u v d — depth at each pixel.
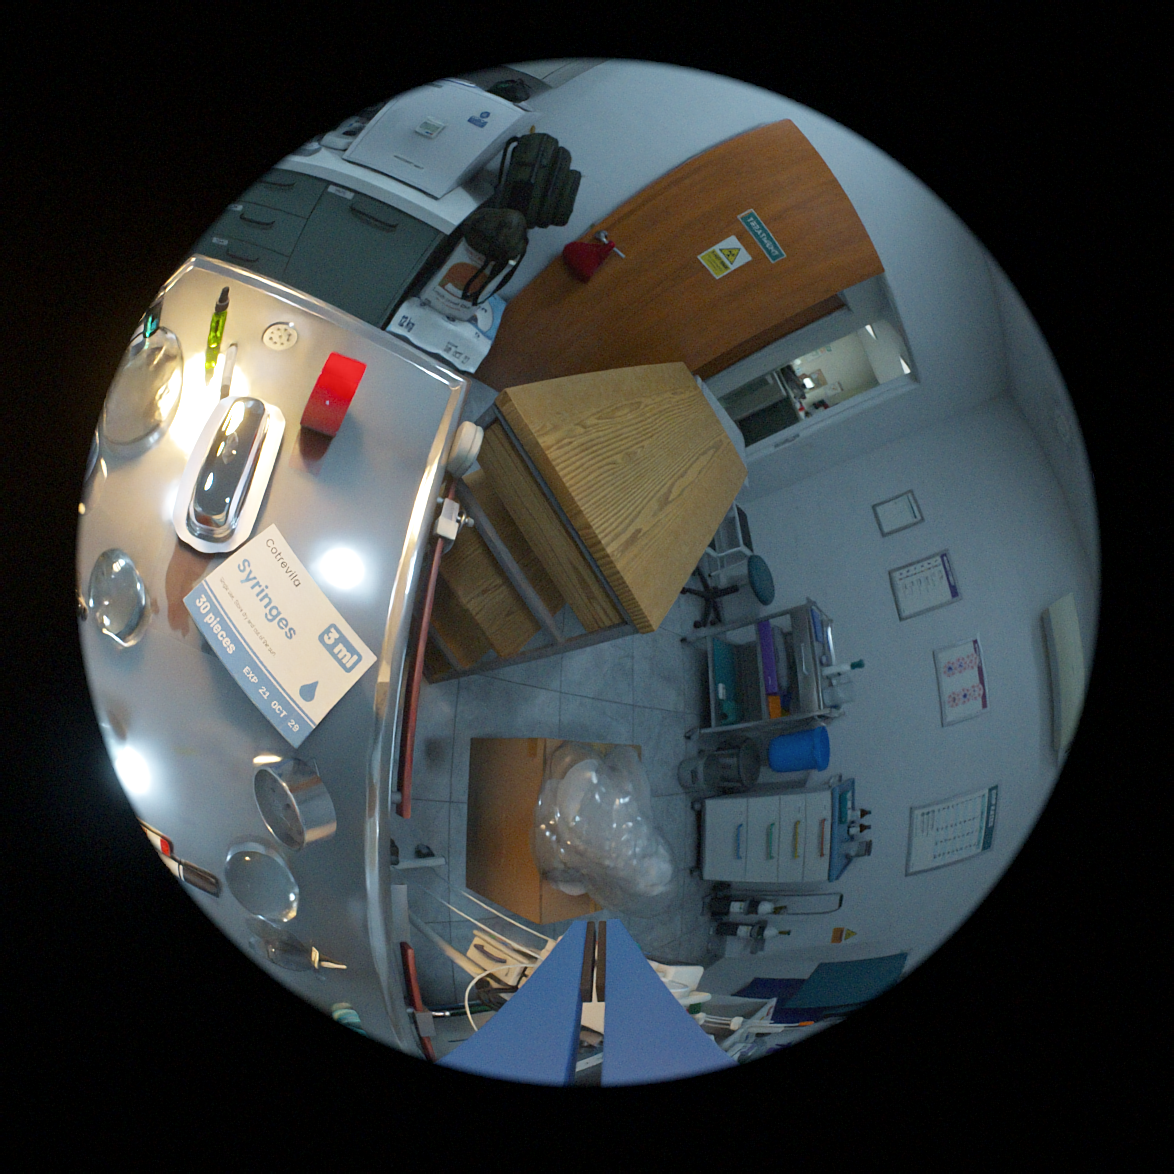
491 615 1.113
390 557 0.445
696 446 1.186
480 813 1.242
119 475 0.191
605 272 1.464
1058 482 1.173
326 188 0.617
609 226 1.249
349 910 0.260
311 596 0.292
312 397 0.341
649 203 1.137
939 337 1.460
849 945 1.309
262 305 0.356
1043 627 1.195
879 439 2.337
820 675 1.938
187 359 0.266
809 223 1.088
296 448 0.384
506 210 0.880
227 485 0.280
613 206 1.248
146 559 0.221
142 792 0.141
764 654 2.206
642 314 1.672
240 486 0.300
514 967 0.383
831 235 1.110
